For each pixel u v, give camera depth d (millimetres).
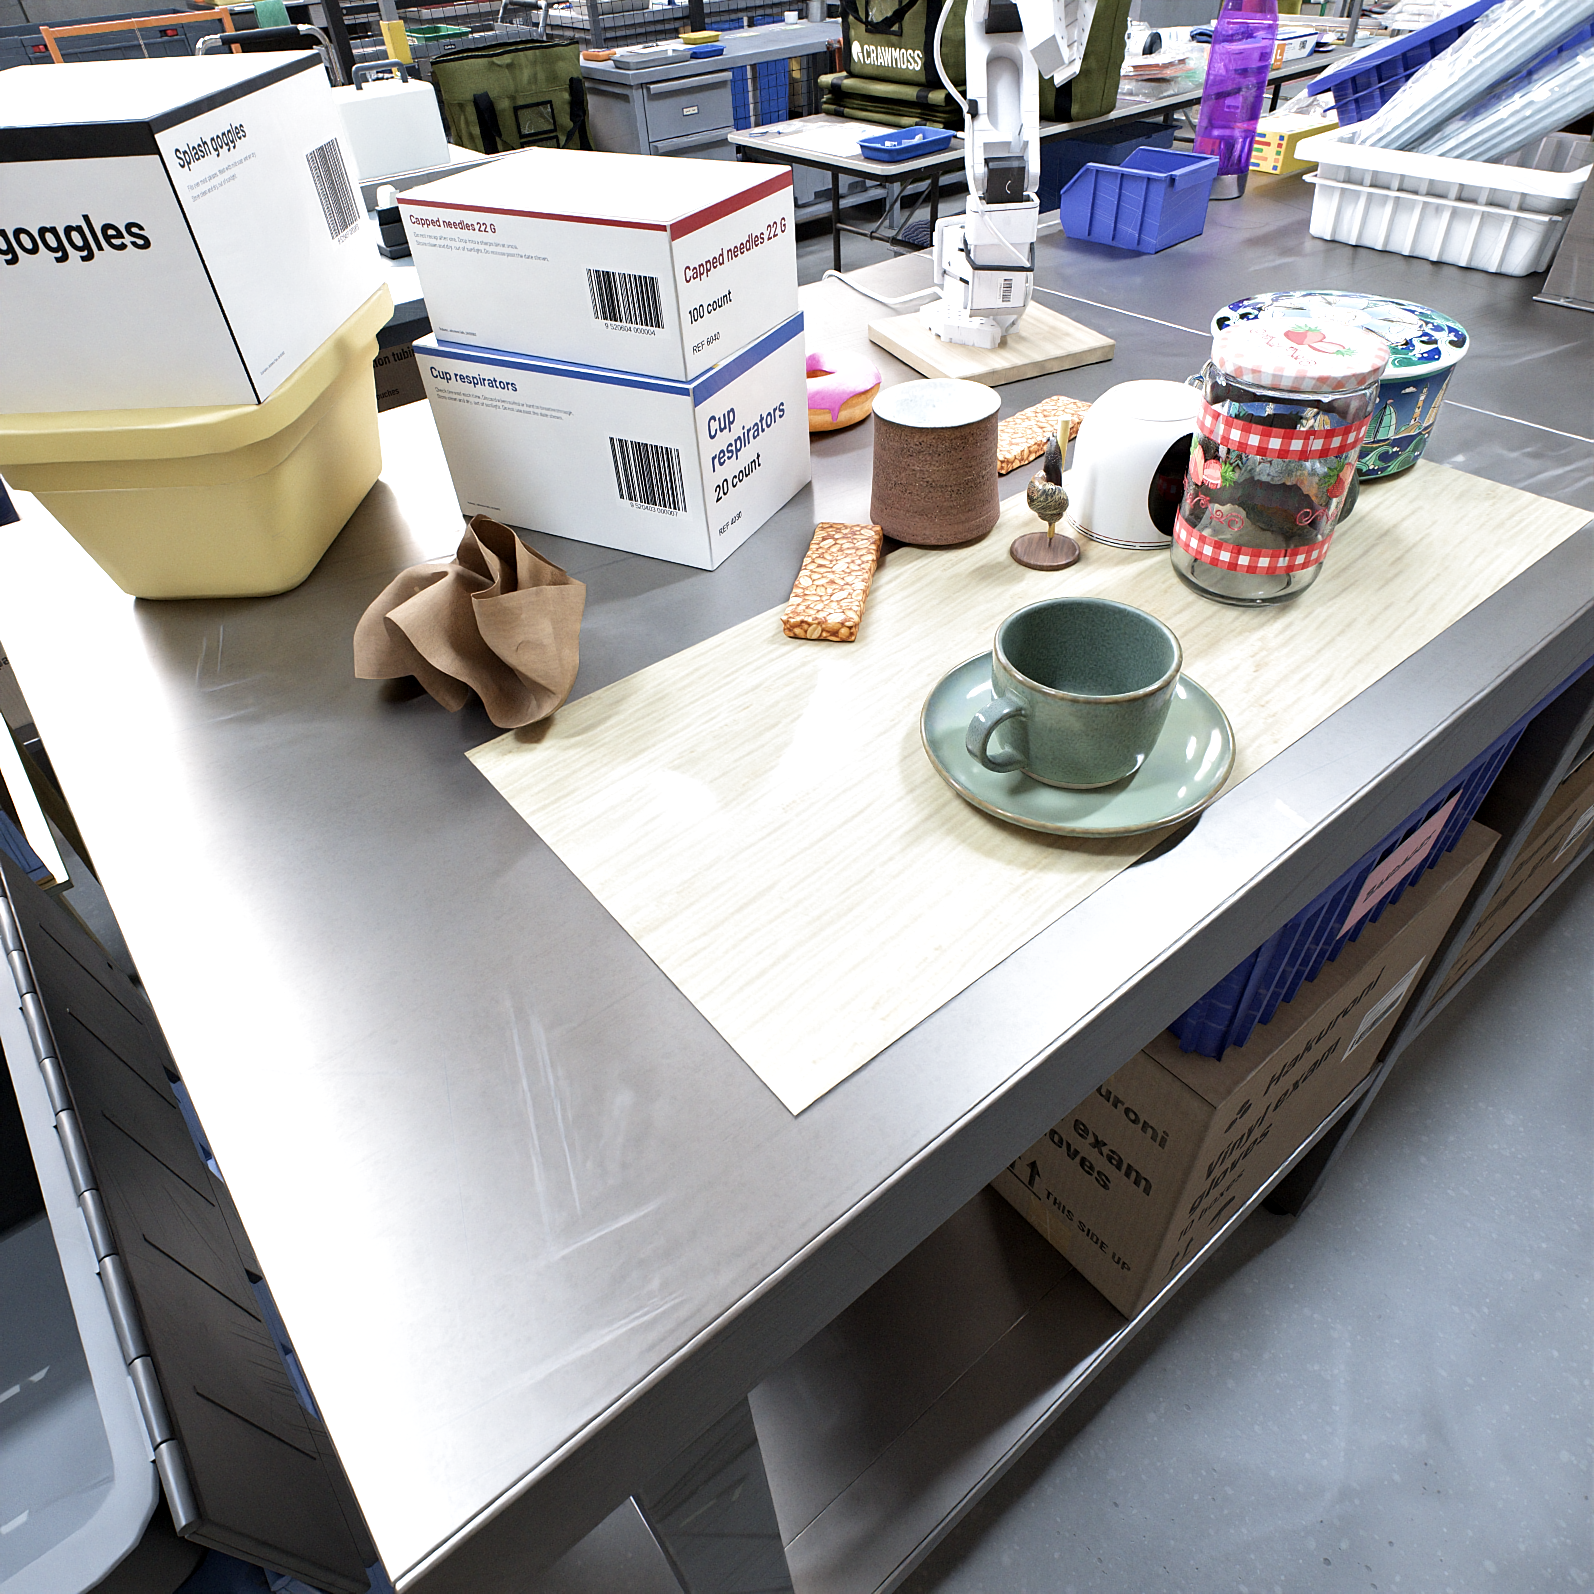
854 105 3334
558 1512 318
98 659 626
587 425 640
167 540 629
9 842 1019
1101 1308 956
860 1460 875
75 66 636
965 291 917
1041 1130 434
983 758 467
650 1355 320
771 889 460
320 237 636
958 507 654
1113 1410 1247
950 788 503
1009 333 917
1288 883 483
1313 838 472
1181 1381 1266
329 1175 370
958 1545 1155
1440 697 539
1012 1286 974
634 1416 318
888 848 475
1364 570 631
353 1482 299
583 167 643
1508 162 1085
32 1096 602
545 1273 341
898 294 1061
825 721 547
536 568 537
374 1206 361
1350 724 527
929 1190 384
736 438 648
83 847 1597
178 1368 506
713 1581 487
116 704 590
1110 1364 1284
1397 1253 1367
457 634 534
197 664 617
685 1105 384
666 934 444
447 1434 307
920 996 414
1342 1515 1159
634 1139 375
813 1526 842
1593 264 929
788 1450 883
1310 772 502
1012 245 837
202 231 519
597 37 4455
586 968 434
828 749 529
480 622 508
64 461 565
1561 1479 1174
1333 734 522
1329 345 533
